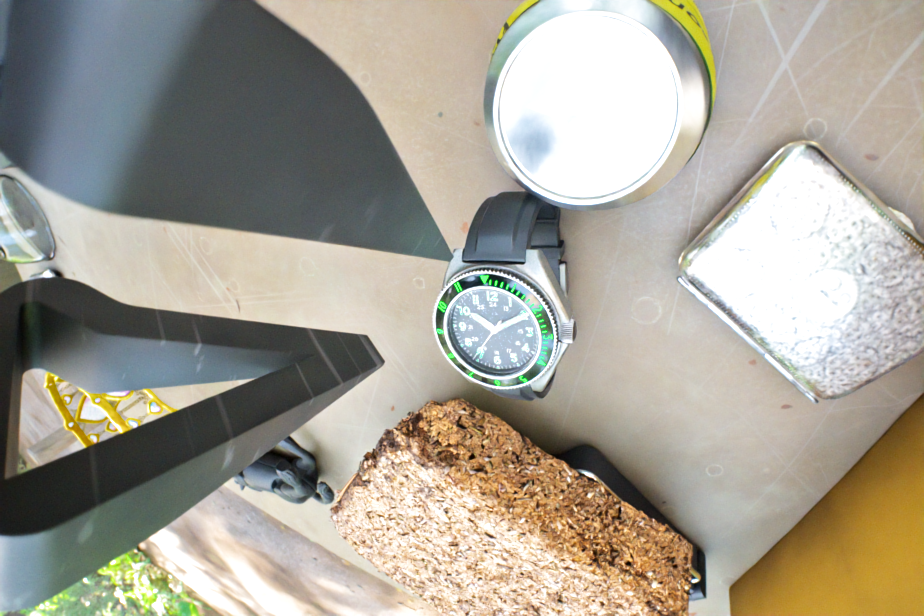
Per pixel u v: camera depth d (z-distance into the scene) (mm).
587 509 181
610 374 200
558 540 163
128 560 6296
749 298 142
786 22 113
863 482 161
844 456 171
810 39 112
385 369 256
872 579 140
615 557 167
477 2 145
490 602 198
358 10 161
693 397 188
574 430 224
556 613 177
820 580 165
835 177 116
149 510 59
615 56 109
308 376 89
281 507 420
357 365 100
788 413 173
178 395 393
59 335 69
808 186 119
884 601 133
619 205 128
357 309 241
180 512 68
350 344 105
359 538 223
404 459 173
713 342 173
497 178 176
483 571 186
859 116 116
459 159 178
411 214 67
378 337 245
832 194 117
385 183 56
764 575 206
